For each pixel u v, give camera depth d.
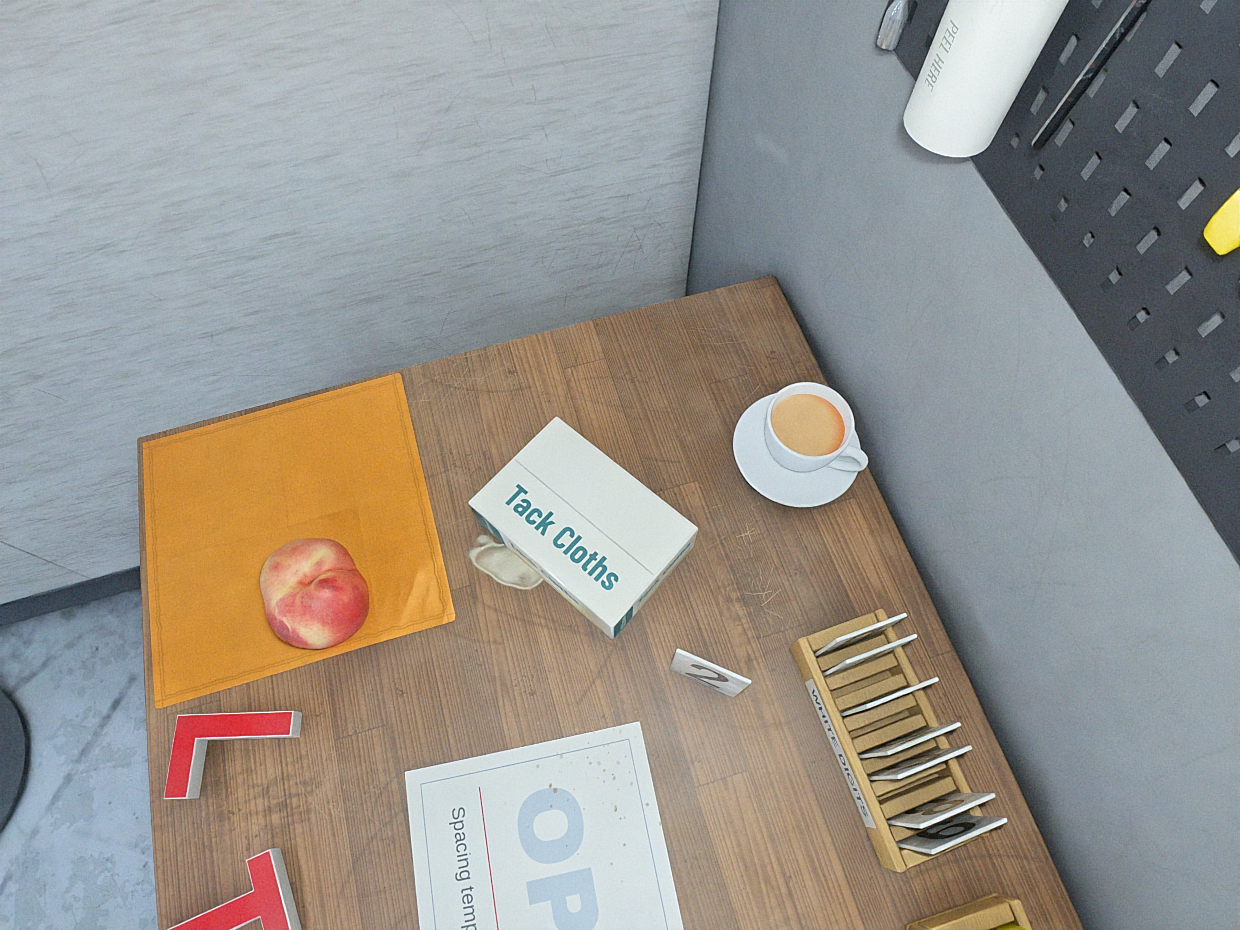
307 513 0.678
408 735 0.597
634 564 0.605
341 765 0.587
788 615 0.638
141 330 0.915
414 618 0.637
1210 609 0.367
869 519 0.675
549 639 0.630
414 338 1.101
